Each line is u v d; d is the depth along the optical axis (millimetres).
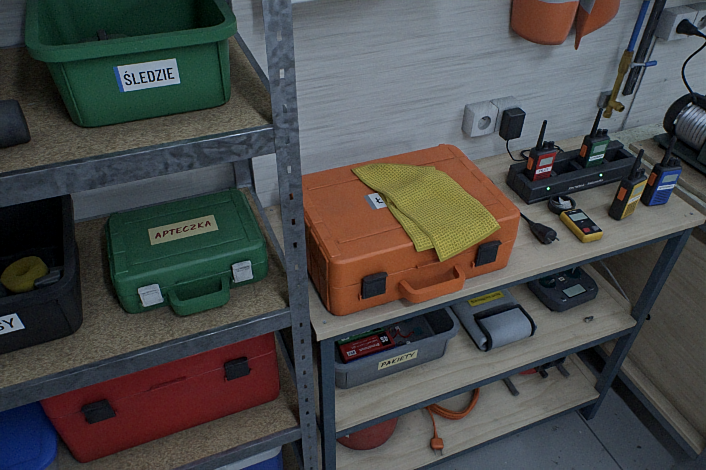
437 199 1178
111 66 733
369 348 1506
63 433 1151
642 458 1886
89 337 992
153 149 747
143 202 1286
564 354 1595
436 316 1563
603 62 1556
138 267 995
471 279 1225
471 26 1326
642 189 1343
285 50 729
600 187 1484
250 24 1130
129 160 743
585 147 1436
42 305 921
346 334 1158
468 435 1761
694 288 1607
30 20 753
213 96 814
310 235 1124
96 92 748
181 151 763
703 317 1603
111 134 773
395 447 1728
